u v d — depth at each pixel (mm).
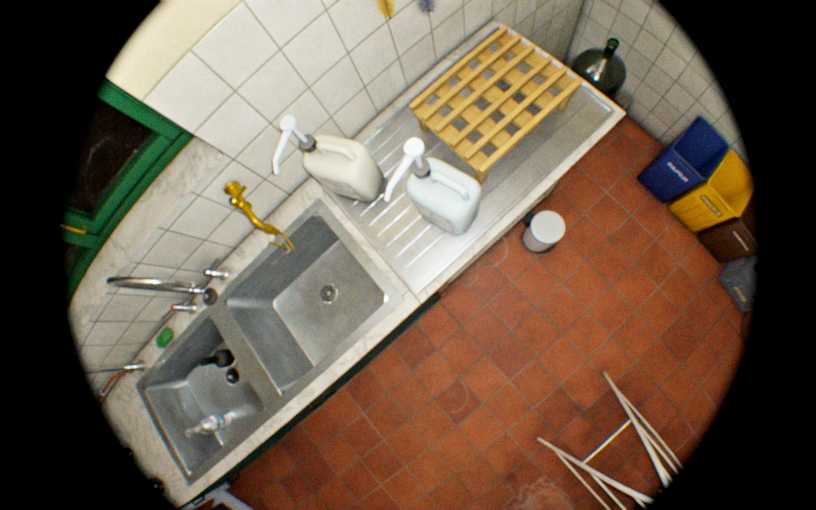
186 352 1181
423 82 1113
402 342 1837
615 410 1541
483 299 1792
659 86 1467
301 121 908
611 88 1709
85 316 793
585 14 1513
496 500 1569
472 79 929
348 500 1718
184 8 478
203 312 1112
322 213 1086
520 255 1797
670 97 1455
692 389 1466
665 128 1633
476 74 923
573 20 1542
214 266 1125
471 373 1730
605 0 1340
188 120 661
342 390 1853
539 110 1004
